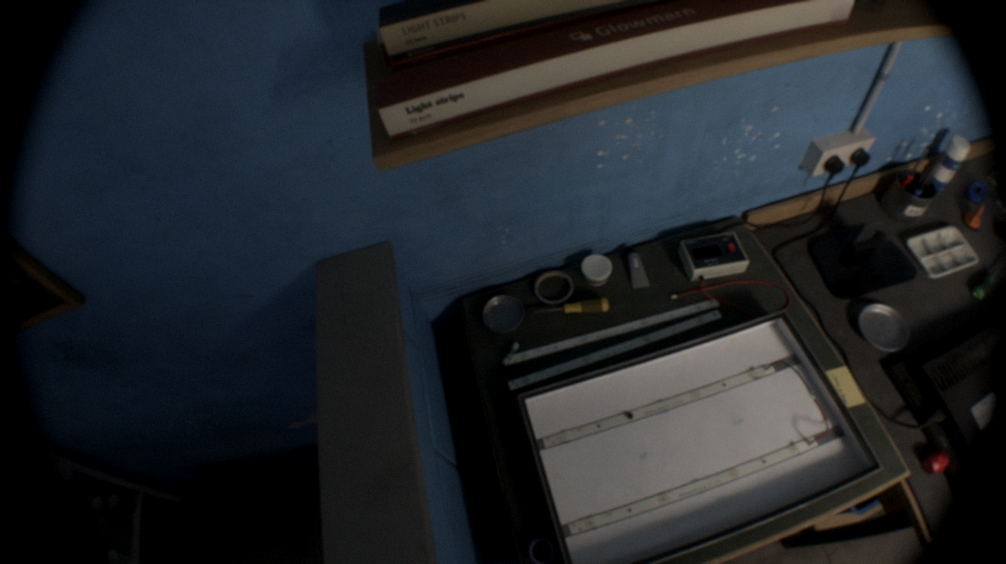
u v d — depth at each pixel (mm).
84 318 772
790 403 768
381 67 490
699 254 935
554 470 770
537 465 736
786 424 749
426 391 829
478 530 895
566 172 805
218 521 1524
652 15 405
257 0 463
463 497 858
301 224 745
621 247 1043
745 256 916
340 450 611
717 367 829
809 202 1049
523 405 805
